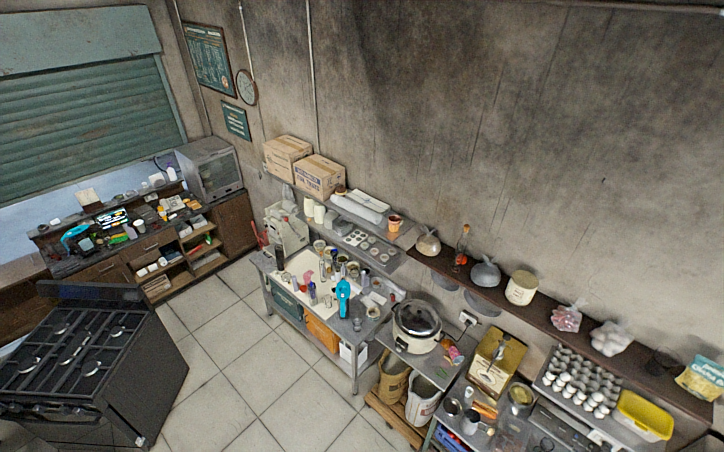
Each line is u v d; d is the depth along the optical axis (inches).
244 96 116.33
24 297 123.41
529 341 80.70
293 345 130.59
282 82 99.80
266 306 138.26
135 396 93.88
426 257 80.57
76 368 86.09
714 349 54.70
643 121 47.63
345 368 110.85
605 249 59.11
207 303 146.81
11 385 82.62
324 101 91.10
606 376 65.69
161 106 137.33
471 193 72.66
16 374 83.69
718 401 57.93
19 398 79.83
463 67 61.40
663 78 44.25
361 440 104.50
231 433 106.09
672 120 45.52
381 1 66.41
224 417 109.84
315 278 113.09
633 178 51.53
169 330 135.98
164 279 144.81
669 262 53.39
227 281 157.01
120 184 226.42
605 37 46.24
